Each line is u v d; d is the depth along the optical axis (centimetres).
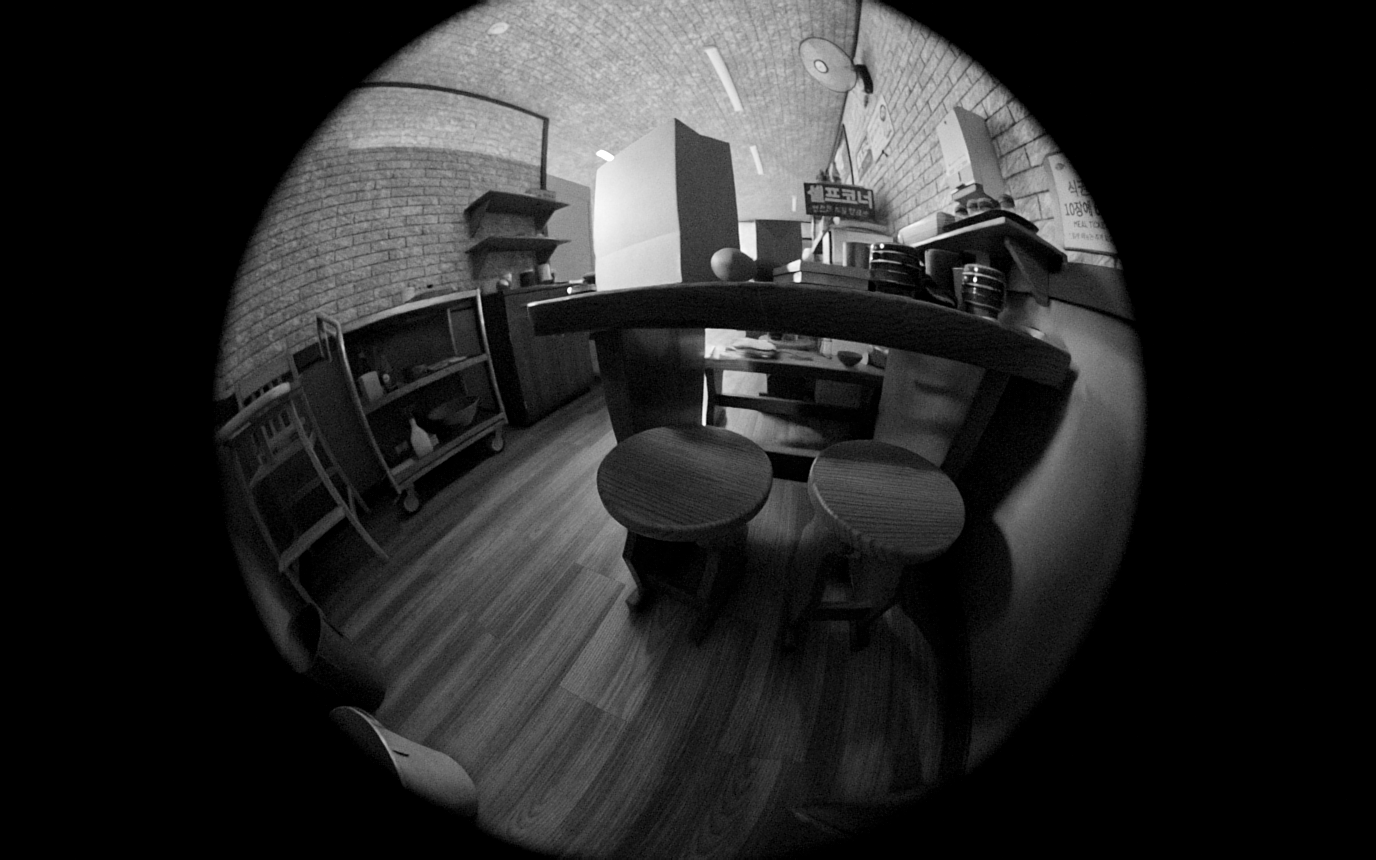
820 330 33.9
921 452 50.4
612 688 39.8
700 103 127.9
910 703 22.5
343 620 25.3
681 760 23.9
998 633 16.9
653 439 54.4
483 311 131.9
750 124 157.2
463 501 95.5
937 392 45.0
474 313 136.0
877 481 37.5
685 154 34.6
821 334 34.3
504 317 127.1
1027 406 27.7
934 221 39.9
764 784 16.2
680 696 38.6
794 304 33.2
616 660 46.7
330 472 55.0
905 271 28.2
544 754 21.0
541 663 43.1
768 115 137.2
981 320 21.3
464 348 137.4
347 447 70.2
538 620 54.3
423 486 101.9
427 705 20.1
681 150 33.7
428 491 98.9
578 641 50.4
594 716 32.7
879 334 30.0
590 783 16.5
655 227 42.6
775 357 119.4
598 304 44.0
